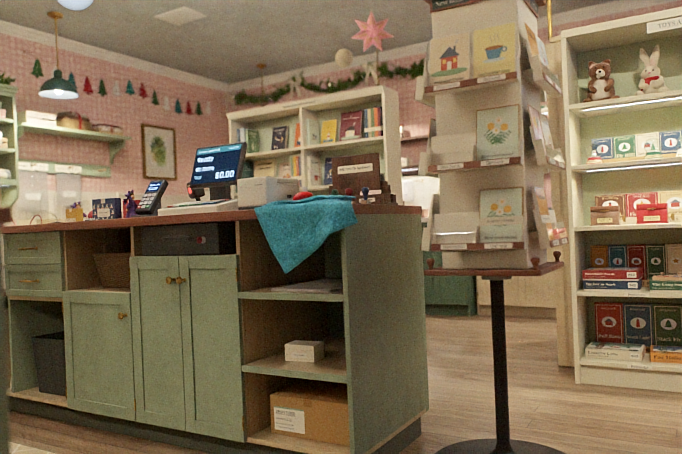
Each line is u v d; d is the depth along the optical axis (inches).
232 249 86.02
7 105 188.77
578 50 126.03
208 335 85.17
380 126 148.77
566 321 131.46
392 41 231.45
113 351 96.08
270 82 276.37
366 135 151.12
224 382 83.80
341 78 257.00
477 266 73.01
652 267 119.59
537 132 70.80
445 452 82.09
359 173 92.60
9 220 37.61
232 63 252.10
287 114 167.91
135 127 240.55
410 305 88.59
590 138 127.22
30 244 107.29
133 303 92.96
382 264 81.05
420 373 90.91
